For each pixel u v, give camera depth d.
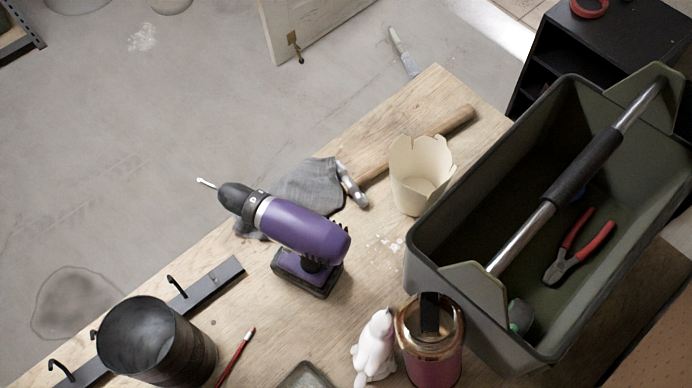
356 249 0.897
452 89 1.048
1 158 2.054
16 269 1.836
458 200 0.773
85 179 1.996
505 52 2.216
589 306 0.653
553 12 1.554
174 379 0.703
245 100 2.145
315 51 2.255
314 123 2.080
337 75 2.189
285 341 0.829
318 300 0.858
